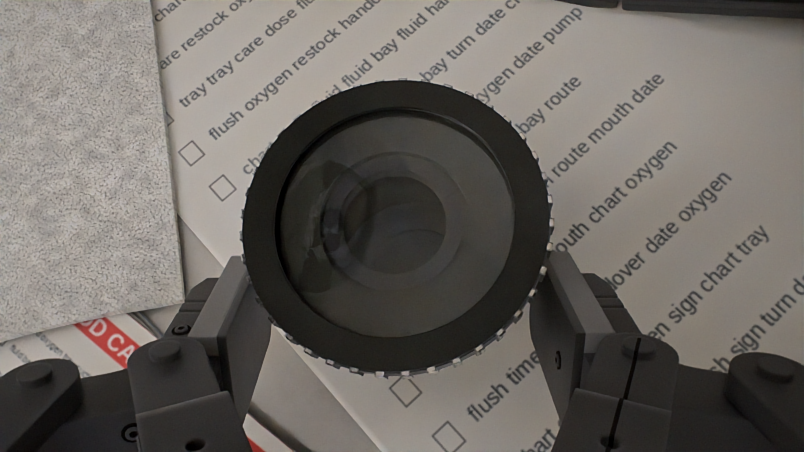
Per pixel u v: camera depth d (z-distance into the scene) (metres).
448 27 0.210
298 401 0.182
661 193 0.185
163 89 0.217
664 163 0.188
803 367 0.102
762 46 0.194
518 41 0.205
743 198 0.182
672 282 0.178
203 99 0.214
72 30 0.226
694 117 0.191
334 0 0.219
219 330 0.118
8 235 0.205
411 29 0.211
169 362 0.107
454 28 0.210
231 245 0.198
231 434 0.083
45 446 0.102
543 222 0.129
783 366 0.100
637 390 0.098
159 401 0.098
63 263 0.196
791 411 0.093
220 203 0.202
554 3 0.207
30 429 0.093
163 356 0.106
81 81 0.219
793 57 0.192
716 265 0.178
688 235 0.181
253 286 0.134
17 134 0.217
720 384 0.107
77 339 0.191
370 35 0.213
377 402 0.179
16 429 0.093
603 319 0.119
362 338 0.128
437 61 0.207
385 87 0.142
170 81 0.217
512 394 0.175
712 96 0.192
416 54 0.208
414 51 0.209
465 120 0.138
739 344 0.171
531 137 0.195
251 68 0.215
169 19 0.225
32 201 0.208
